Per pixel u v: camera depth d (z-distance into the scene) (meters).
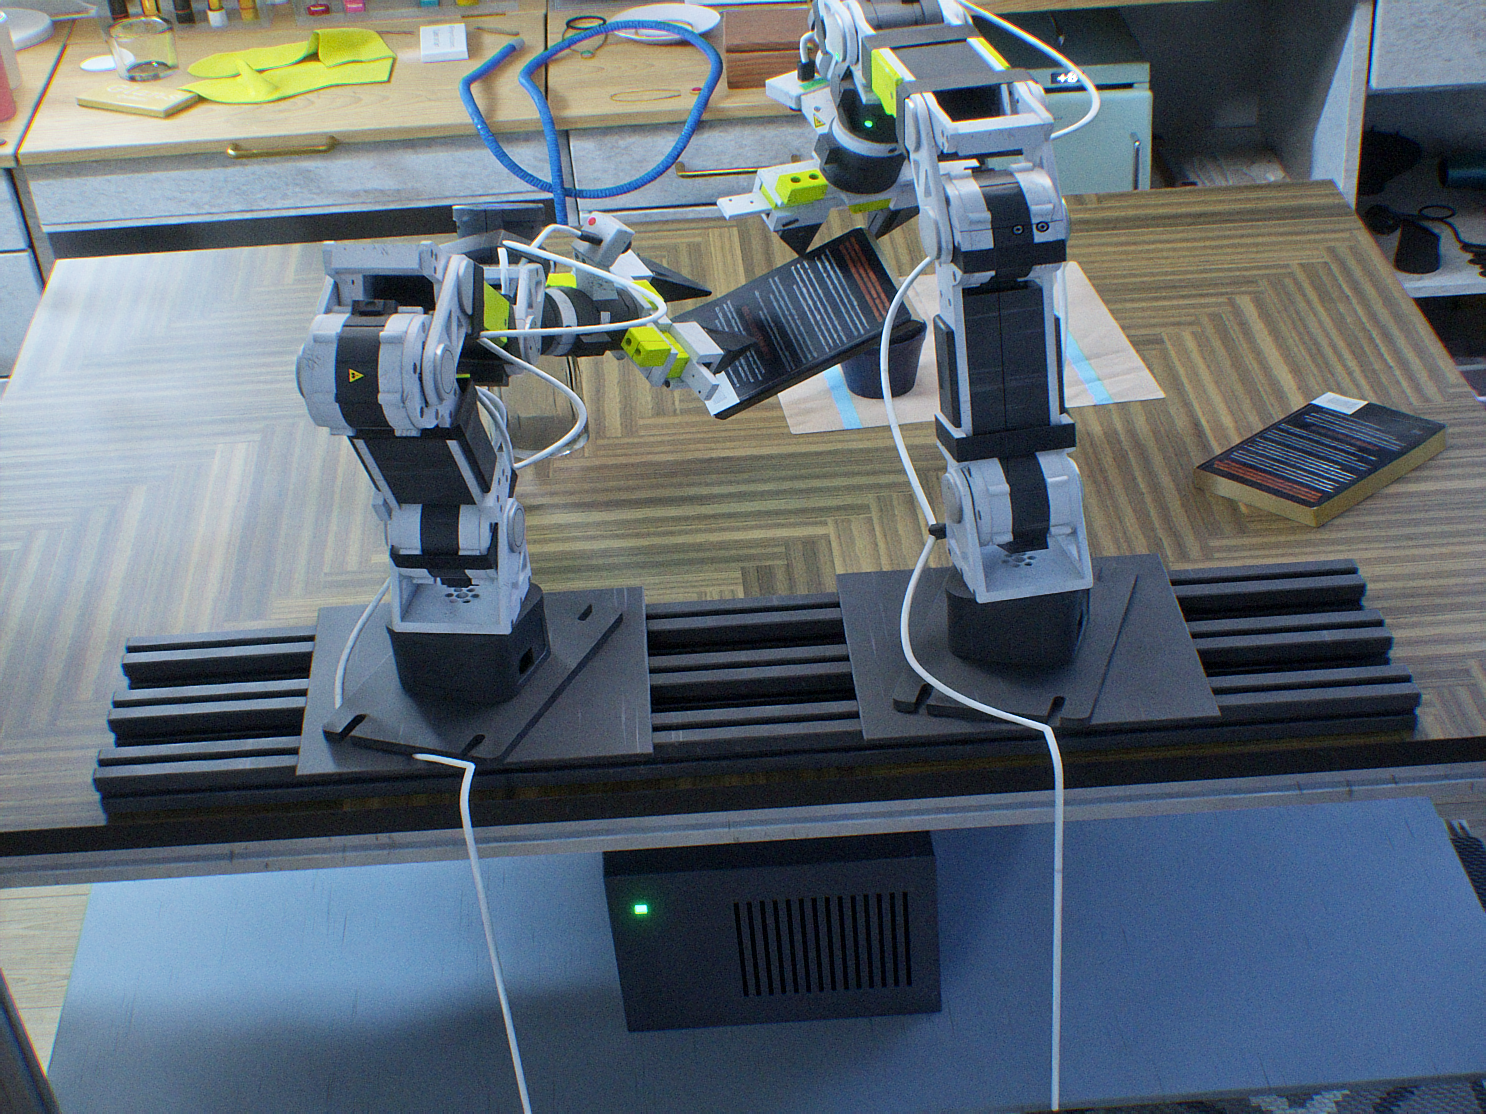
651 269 1.991
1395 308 2.368
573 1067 2.206
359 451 1.670
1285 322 2.356
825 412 2.254
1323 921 2.315
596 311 1.911
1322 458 2.105
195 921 2.402
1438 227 3.247
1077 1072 2.167
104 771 1.791
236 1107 2.185
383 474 1.700
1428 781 1.844
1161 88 3.395
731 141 2.856
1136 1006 2.233
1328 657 1.867
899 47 1.738
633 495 2.150
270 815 1.800
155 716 1.847
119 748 1.814
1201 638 1.870
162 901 2.430
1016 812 1.843
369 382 1.544
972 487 1.752
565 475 2.185
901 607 1.905
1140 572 1.929
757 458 2.192
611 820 1.830
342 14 3.135
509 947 2.346
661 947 2.166
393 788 1.803
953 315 1.698
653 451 2.212
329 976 2.325
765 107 2.817
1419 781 1.844
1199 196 2.604
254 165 2.850
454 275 1.604
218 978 2.331
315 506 2.163
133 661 1.909
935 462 2.170
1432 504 2.069
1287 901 2.341
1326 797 1.847
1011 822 1.850
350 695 1.830
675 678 1.852
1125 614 1.876
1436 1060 2.154
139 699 1.866
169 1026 2.278
